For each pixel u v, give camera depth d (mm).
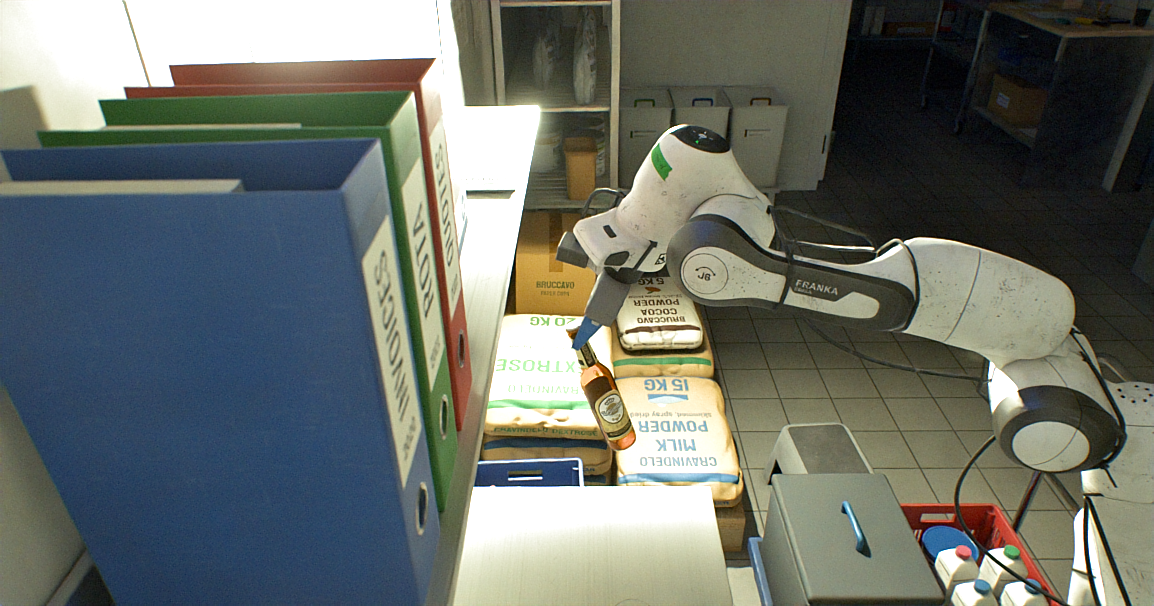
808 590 1671
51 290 369
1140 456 800
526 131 1353
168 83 612
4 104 439
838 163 5207
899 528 1815
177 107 484
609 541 1221
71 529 493
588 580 1156
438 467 557
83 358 390
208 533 457
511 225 1026
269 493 439
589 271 2647
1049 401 768
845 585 1677
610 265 912
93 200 344
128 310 375
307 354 387
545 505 1291
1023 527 2402
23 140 453
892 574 1701
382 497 440
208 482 435
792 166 4724
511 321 2490
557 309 2720
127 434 417
